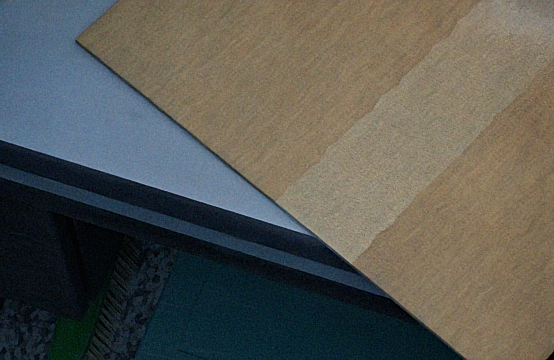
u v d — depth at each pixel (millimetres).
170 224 890
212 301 1328
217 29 818
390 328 1318
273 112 798
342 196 777
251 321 1320
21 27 823
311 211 774
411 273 760
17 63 813
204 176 786
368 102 800
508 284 758
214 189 783
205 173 786
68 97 805
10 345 1534
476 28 818
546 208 775
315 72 808
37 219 1055
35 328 1541
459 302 754
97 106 802
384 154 788
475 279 759
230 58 811
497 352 744
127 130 797
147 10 823
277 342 1313
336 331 1317
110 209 894
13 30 822
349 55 812
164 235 891
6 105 802
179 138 795
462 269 761
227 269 1341
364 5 825
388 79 806
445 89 804
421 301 754
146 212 893
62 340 1472
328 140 791
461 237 768
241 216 777
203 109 798
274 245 786
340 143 790
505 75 807
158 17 821
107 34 817
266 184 780
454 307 753
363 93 802
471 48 814
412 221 772
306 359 1306
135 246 1566
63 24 823
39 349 1532
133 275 1566
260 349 1310
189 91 803
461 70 809
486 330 748
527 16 817
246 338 1314
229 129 793
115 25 819
